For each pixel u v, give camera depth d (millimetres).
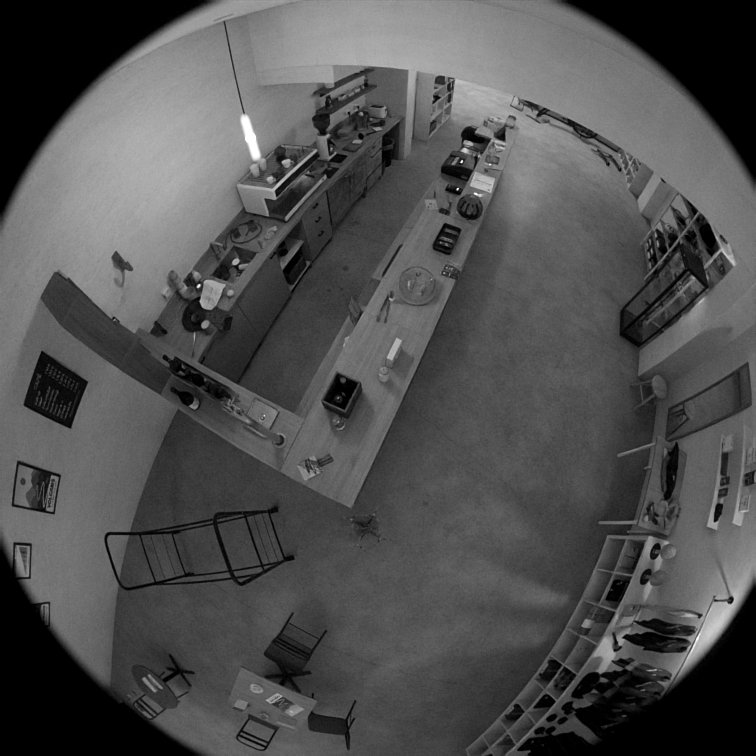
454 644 2494
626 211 4580
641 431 3207
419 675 2357
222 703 1978
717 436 1876
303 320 3595
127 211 1595
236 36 1157
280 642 1932
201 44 972
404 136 4125
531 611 2587
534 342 3549
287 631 2517
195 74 1216
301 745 1793
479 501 3000
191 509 2896
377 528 2787
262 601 2620
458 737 1905
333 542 2863
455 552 2839
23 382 1081
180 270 2513
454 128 5102
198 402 2034
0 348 785
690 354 2517
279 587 2686
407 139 4262
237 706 1454
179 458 3067
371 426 2046
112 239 1590
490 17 842
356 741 1900
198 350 2473
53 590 1186
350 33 1267
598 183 4809
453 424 3244
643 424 3235
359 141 3384
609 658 1630
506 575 2744
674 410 2844
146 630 2260
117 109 853
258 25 1137
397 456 3140
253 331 3176
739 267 1411
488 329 3587
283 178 2532
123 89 759
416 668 2393
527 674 2272
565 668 1933
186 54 954
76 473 1815
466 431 3222
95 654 1523
